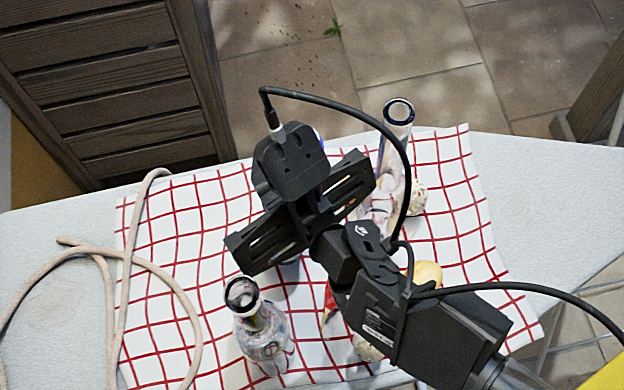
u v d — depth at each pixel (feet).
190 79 4.595
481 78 6.302
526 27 6.555
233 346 2.408
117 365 2.394
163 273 2.507
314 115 6.176
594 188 2.647
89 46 4.026
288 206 1.626
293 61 6.461
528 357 5.127
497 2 6.725
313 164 1.467
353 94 6.267
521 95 6.200
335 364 2.366
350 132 6.081
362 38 6.558
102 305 2.496
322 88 6.309
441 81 6.302
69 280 2.544
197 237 2.604
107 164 5.373
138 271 2.543
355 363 2.365
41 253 2.598
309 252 1.632
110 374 2.319
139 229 2.624
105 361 2.401
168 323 2.454
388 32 6.581
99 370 2.388
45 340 2.443
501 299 2.452
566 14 6.611
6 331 2.463
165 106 4.811
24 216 2.672
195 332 2.405
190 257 2.568
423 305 1.411
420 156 2.732
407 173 1.347
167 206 2.667
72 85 4.332
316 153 1.464
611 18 6.572
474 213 2.610
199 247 2.585
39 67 4.500
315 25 6.652
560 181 2.666
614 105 5.056
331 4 6.783
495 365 1.297
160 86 4.578
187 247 2.587
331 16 6.640
